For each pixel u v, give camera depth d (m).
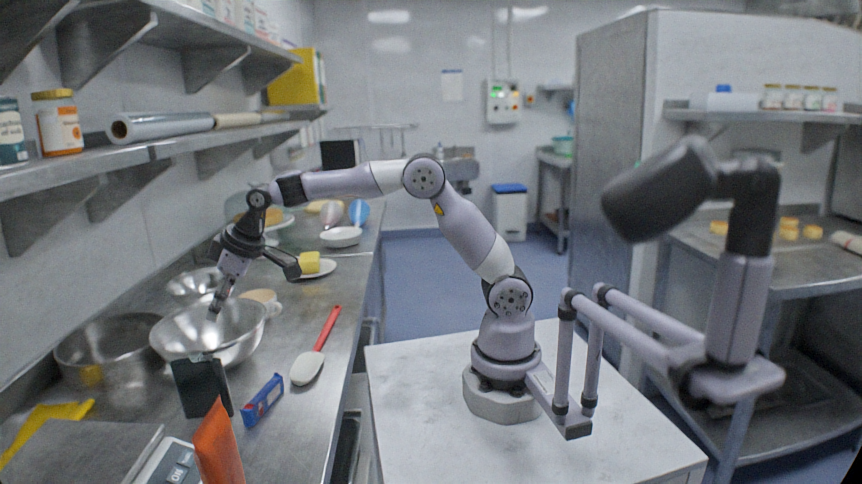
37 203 0.744
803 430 1.372
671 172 0.237
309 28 3.775
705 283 1.858
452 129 4.374
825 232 1.521
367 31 4.091
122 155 0.767
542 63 4.225
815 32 1.564
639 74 1.728
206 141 1.126
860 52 1.584
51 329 0.875
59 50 0.914
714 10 1.537
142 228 1.270
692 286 1.860
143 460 0.540
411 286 3.443
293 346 0.968
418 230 4.653
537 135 4.419
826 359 1.738
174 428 0.705
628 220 0.253
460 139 4.404
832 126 1.516
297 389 0.814
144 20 0.908
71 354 0.894
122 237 1.169
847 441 1.470
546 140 4.436
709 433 1.451
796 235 1.393
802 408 1.478
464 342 0.917
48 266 0.883
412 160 0.605
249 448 0.663
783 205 1.745
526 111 4.349
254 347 0.883
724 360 0.260
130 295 1.155
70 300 0.946
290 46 3.093
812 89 1.472
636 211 0.249
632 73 1.785
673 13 1.543
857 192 1.562
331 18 4.048
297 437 0.687
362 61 4.167
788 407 1.508
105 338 0.981
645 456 0.580
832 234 1.492
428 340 0.931
